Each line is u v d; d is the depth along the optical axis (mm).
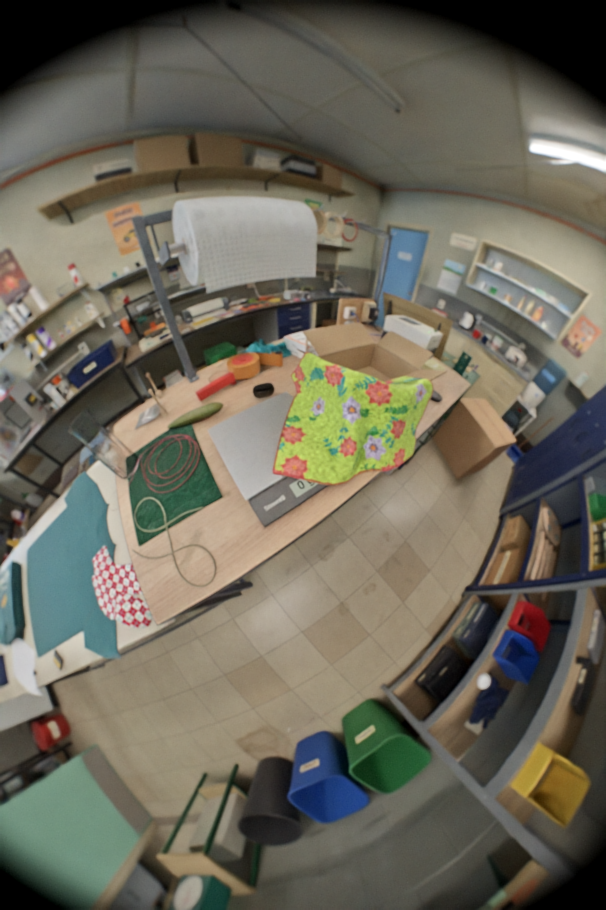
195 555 326
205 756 391
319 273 1652
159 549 326
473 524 1179
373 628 910
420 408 364
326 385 378
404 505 1285
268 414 436
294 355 643
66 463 1341
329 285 1874
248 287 1437
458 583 979
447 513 1239
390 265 1604
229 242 186
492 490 1316
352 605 992
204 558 324
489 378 1326
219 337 1795
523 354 901
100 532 404
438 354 791
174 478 398
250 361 533
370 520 1243
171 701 602
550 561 509
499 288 765
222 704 648
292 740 523
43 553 333
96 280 541
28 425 701
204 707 619
